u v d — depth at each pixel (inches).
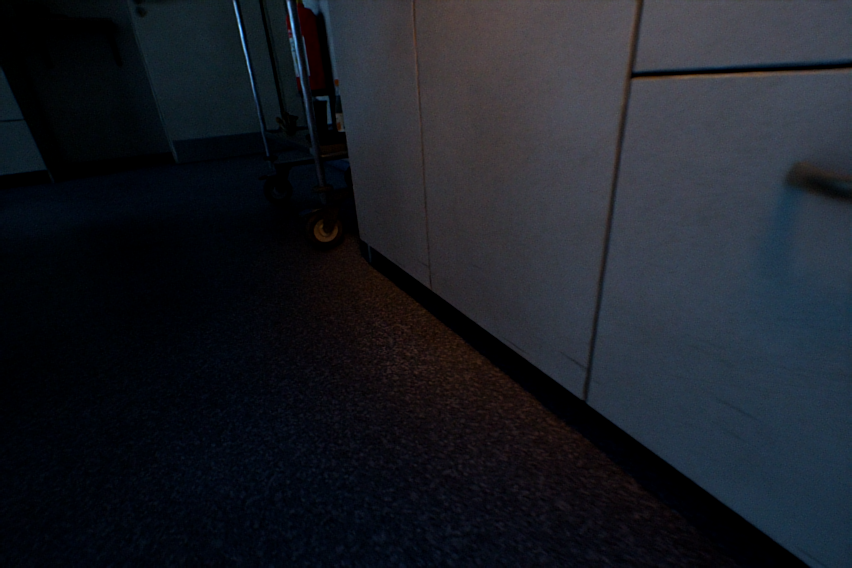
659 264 15.75
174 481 22.28
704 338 15.00
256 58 125.06
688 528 18.47
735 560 17.18
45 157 106.19
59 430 26.24
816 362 12.25
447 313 36.51
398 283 42.48
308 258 50.07
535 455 22.45
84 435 25.72
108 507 21.09
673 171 14.37
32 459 24.22
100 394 29.21
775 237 12.30
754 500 14.99
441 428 24.57
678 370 16.25
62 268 51.78
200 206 76.15
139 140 126.84
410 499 20.52
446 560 17.83
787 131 11.41
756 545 17.66
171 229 64.15
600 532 18.53
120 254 55.20
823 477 12.88
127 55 118.71
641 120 14.87
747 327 13.64
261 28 123.26
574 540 18.28
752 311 13.38
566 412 25.14
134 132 125.56
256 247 54.62
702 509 19.21
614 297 17.99
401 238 36.09
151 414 27.07
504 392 27.03
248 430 25.31
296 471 22.41
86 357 33.52
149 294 43.52
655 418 17.81
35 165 103.89
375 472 22.06
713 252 13.94
